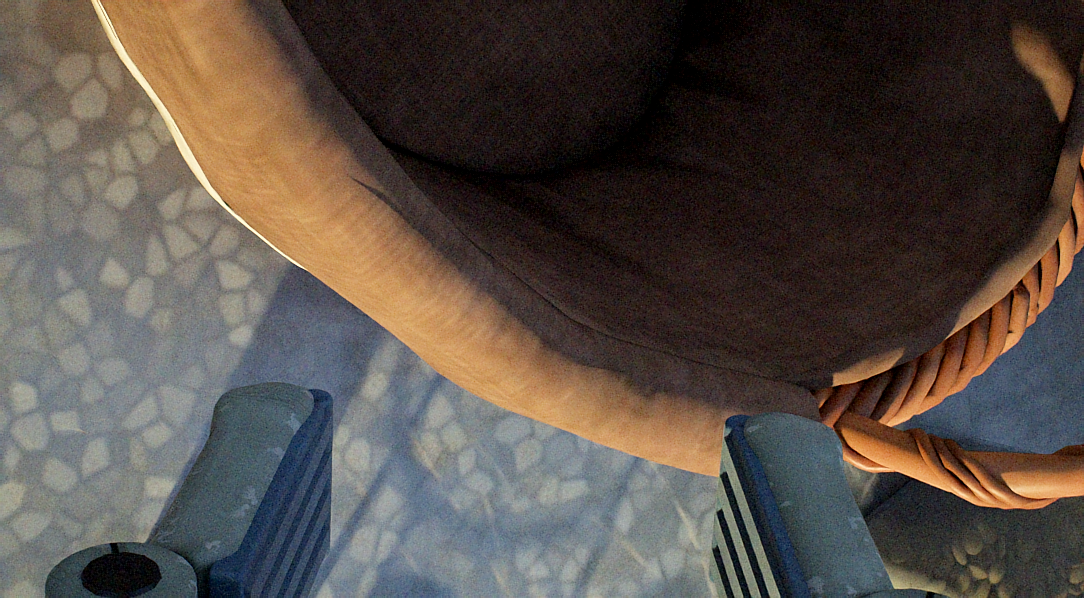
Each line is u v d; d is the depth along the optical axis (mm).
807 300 575
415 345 486
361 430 648
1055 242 574
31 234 585
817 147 621
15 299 586
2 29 571
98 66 586
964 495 518
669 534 715
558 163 648
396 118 617
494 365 474
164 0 427
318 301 633
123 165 595
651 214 622
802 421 255
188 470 621
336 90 451
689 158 643
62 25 579
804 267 590
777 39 640
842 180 610
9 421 591
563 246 589
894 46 611
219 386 621
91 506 607
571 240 597
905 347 543
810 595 223
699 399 507
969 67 593
